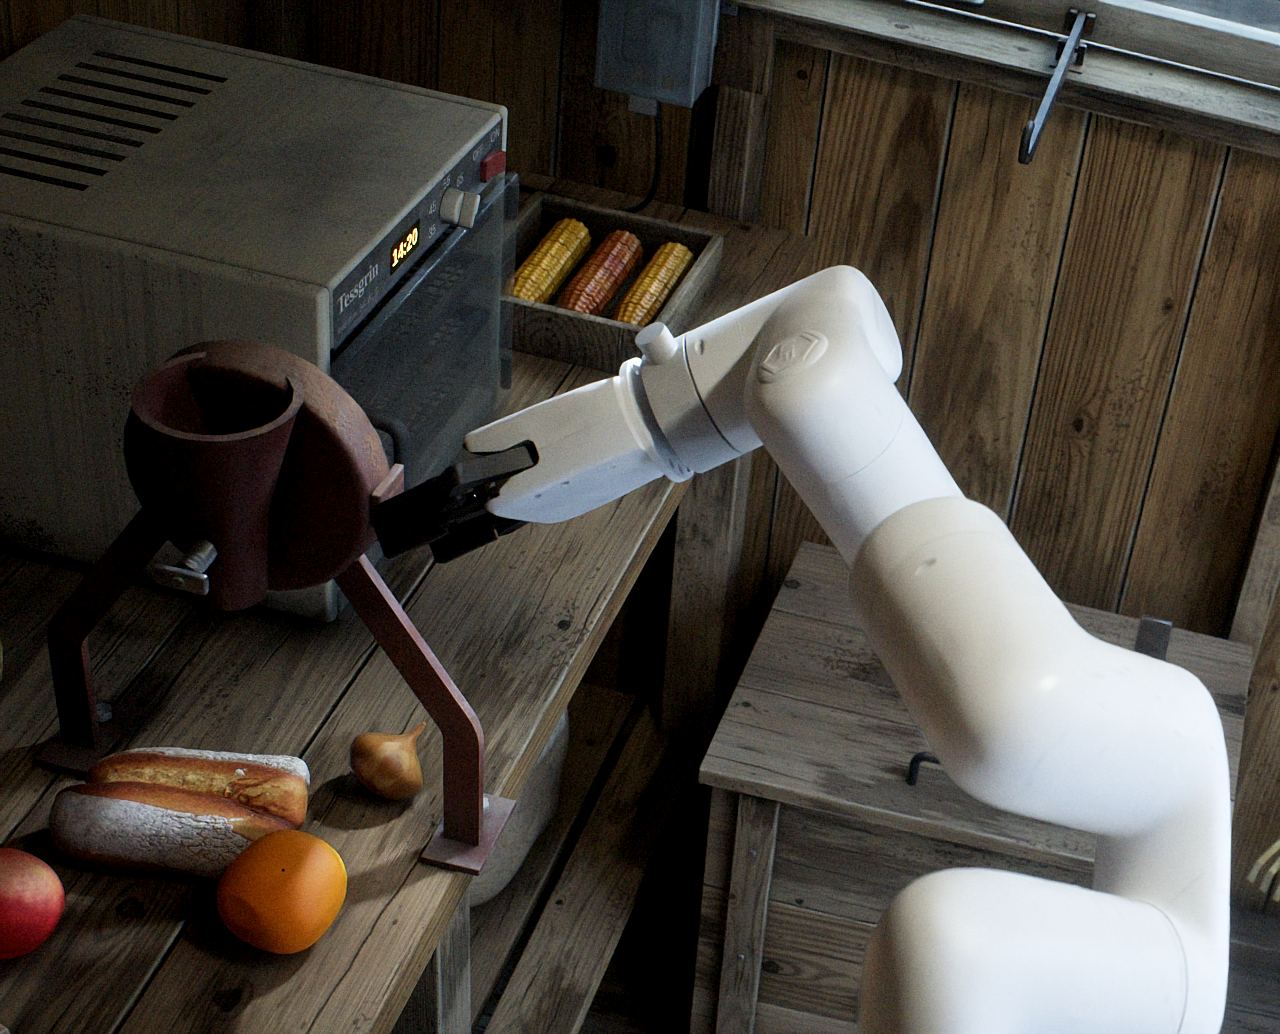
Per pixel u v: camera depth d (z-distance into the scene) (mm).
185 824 1219
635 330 1777
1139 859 932
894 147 2097
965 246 2155
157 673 1376
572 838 2534
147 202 1328
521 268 1834
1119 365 2220
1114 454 2284
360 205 1385
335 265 1317
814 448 1049
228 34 1965
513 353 1795
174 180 1359
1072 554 2365
